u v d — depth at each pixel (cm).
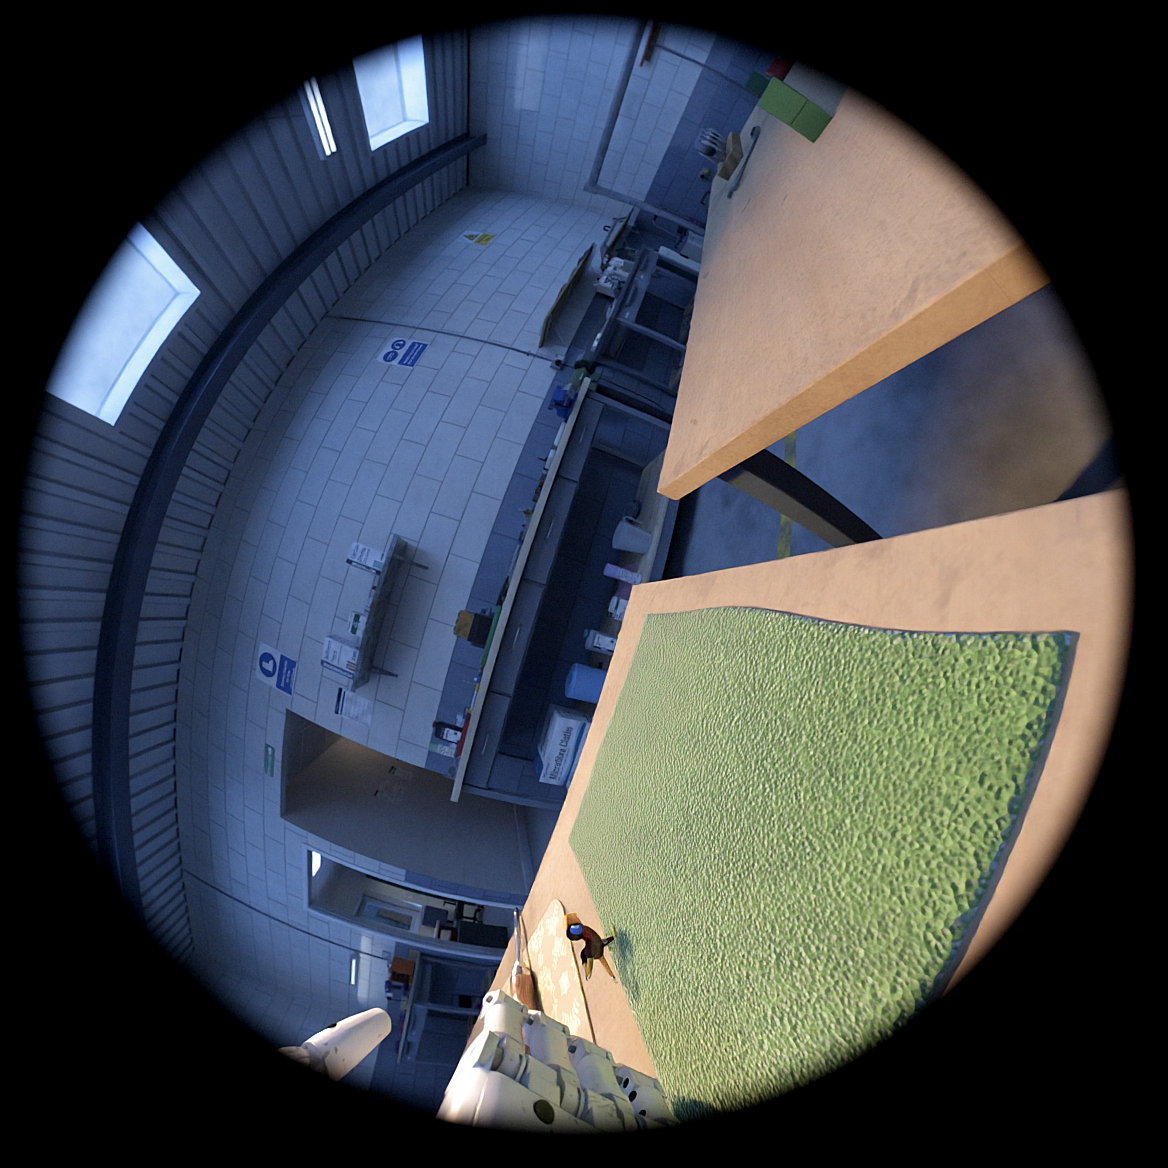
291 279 132.7
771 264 19.0
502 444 235.7
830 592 10.8
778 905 6.6
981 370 37.7
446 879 193.1
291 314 169.3
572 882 20.6
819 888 5.8
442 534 221.4
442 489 223.9
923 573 6.9
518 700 221.7
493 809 336.7
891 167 5.7
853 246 9.7
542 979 15.6
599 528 244.7
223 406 149.0
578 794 27.3
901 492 65.9
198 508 157.4
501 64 104.7
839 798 7.0
